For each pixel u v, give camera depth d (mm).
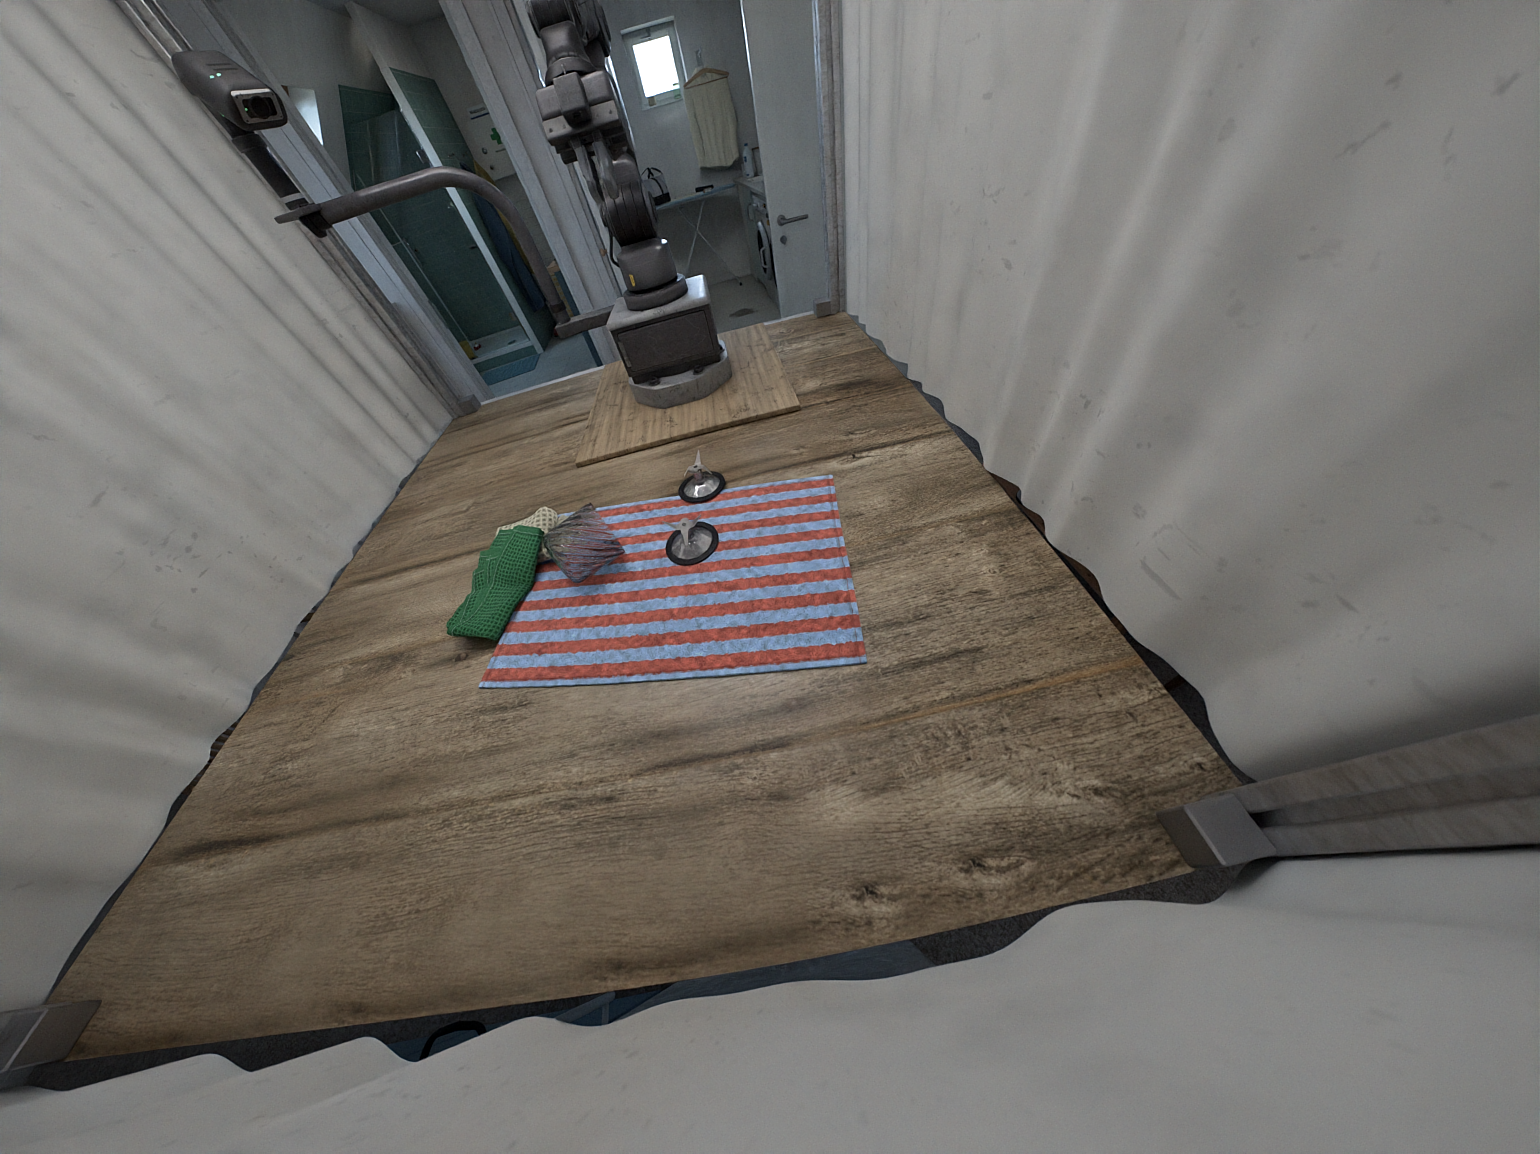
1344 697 223
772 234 1755
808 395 774
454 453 924
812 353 891
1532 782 143
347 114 2708
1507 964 84
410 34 2917
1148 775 302
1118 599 382
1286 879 222
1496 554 166
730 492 621
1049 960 207
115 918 375
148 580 467
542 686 464
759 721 394
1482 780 156
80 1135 167
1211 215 236
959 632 413
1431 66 153
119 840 400
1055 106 331
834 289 975
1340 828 202
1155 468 325
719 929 295
